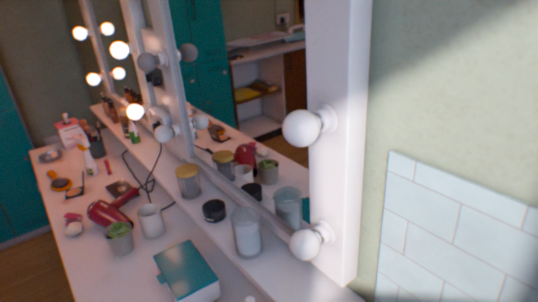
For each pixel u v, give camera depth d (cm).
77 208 142.5
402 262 62.4
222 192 117.3
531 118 39.6
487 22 40.0
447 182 50.0
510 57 39.3
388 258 65.0
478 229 48.5
